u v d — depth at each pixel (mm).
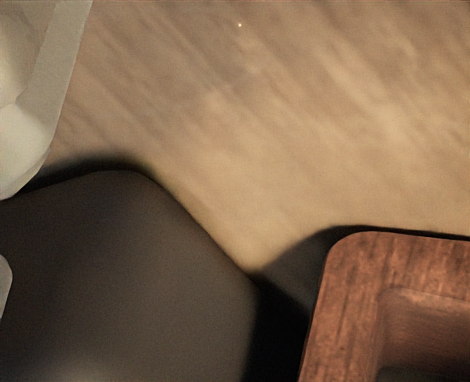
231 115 171
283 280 198
